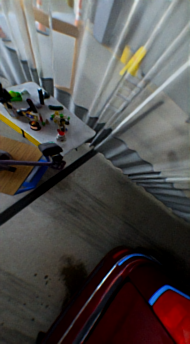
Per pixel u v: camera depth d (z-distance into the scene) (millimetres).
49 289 1208
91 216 1557
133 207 1822
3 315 1049
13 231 1229
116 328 657
